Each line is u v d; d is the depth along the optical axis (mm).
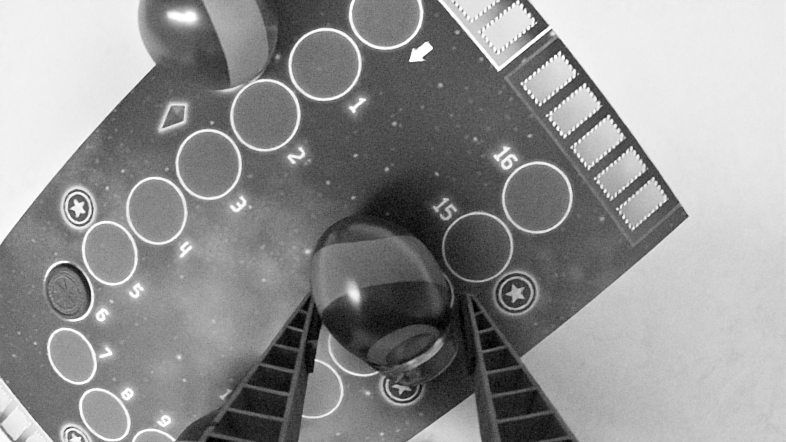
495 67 185
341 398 204
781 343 200
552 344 201
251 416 130
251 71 156
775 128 187
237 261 197
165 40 130
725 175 191
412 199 192
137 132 191
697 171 191
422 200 192
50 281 196
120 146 191
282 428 127
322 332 200
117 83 190
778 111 186
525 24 183
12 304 202
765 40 182
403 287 149
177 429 208
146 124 190
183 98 189
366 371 202
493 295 197
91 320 202
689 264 196
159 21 126
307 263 196
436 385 202
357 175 192
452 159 190
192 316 200
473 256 195
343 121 189
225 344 202
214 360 203
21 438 212
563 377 203
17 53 188
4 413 210
